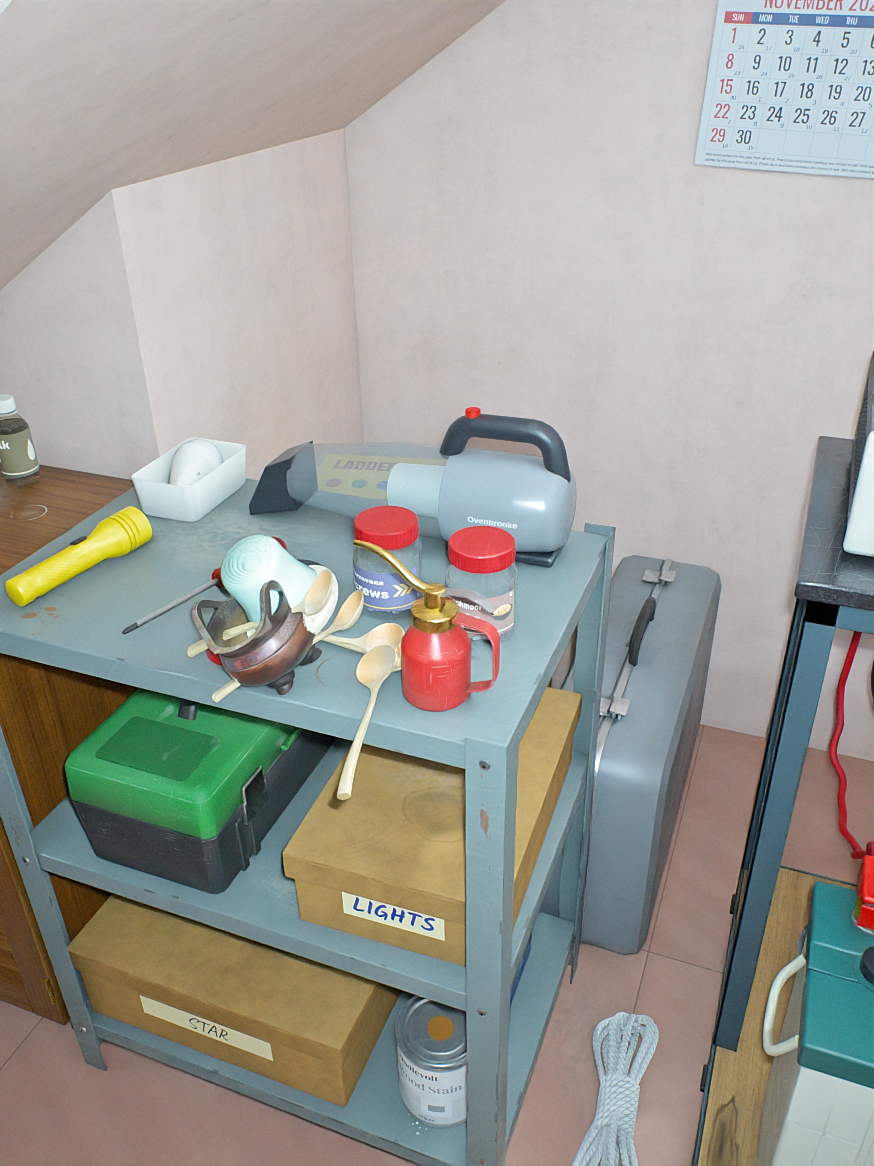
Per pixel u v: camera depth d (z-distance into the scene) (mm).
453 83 1527
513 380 1737
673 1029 1380
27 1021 1412
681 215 1499
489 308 1687
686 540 1766
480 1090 1024
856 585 871
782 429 1603
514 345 1703
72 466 1380
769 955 1365
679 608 1593
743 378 1586
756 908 1109
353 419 1855
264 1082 1220
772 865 1070
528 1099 1297
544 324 1665
